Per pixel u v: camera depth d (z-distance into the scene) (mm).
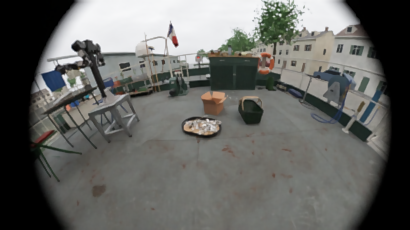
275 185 552
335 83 891
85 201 384
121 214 398
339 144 701
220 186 600
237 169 697
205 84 2783
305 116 1245
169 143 964
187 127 1145
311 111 1375
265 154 782
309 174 552
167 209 475
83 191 440
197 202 518
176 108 1653
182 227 395
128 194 520
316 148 736
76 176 527
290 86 2229
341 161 540
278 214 401
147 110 1695
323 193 406
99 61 696
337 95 893
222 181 629
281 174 609
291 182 542
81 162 676
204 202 518
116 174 639
